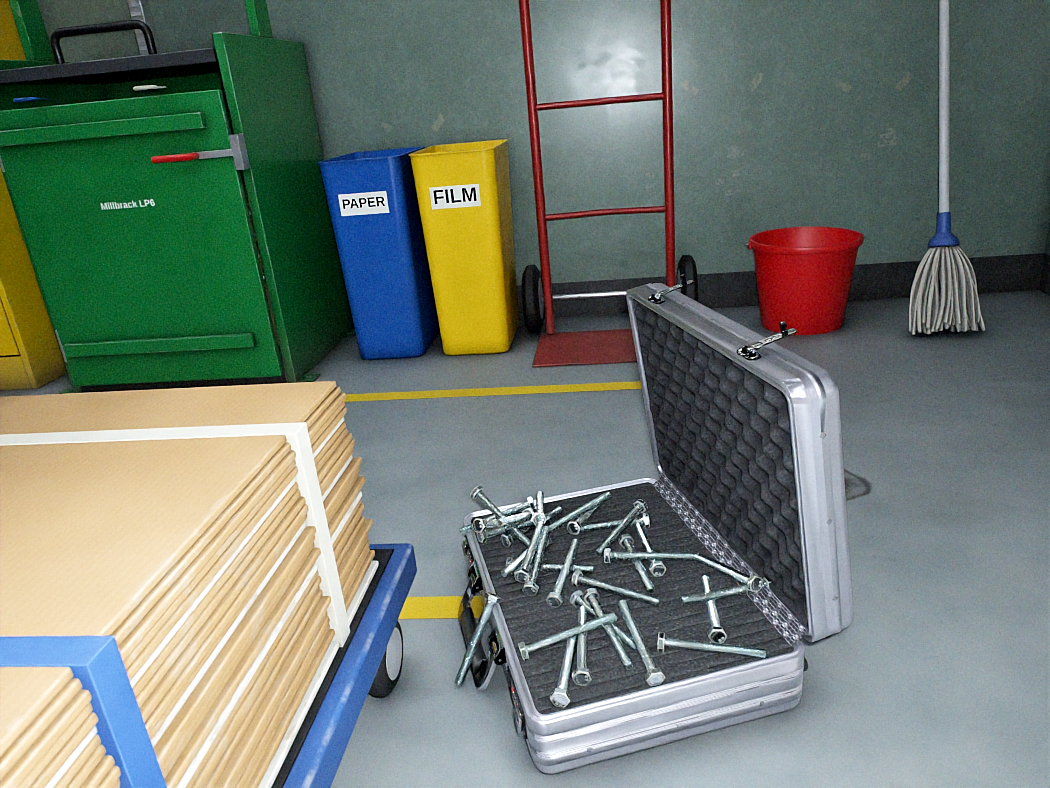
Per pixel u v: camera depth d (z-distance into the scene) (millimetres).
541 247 2154
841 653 952
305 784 634
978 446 1415
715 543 1052
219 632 561
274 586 645
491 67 2192
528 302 2191
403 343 2171
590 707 802
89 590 489
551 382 1912
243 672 588
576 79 2182
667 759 827
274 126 2003
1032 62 2056
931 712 855
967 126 2129
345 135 2303
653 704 815
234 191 1867
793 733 845
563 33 2141
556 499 1213
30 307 2208
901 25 2053
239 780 590
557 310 2441
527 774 825
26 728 391
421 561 1222
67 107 1830
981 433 1462
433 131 2274
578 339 2190
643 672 846
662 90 2171
